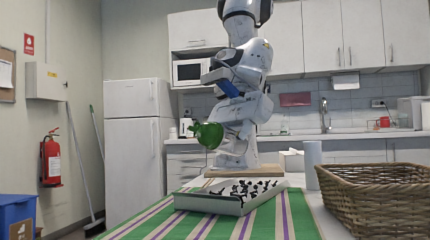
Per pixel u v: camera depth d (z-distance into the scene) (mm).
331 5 2771
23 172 2401
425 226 416
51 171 2518
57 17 2871
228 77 711
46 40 2698
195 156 2733
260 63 808
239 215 596
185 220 590
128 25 3546
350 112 3007
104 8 3620
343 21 2745
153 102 2774
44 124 2656
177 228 543
